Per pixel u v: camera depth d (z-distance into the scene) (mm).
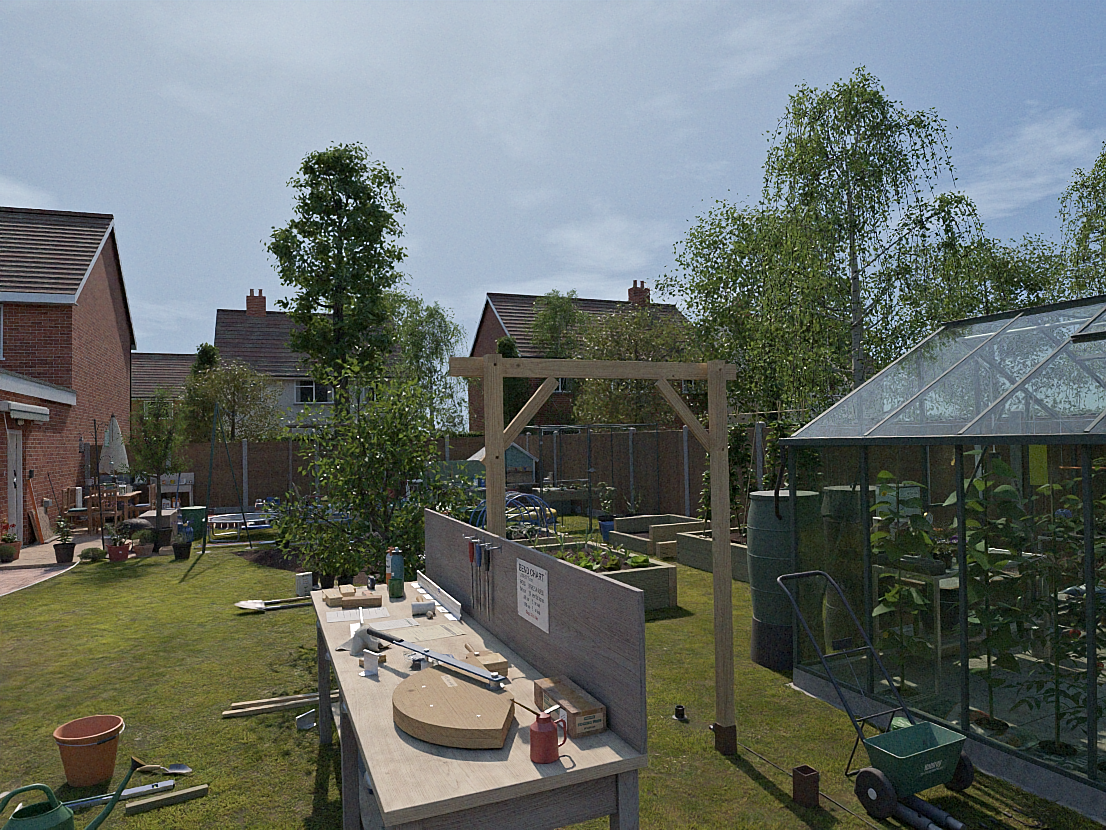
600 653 2036
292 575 8892
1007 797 3035
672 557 9601
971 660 4935
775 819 2968
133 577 8837
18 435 11933
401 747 1893
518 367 3344
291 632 6188
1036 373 3758
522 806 1726
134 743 3854
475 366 3259
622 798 1824
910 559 4644
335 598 3582
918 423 7498
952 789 3148
